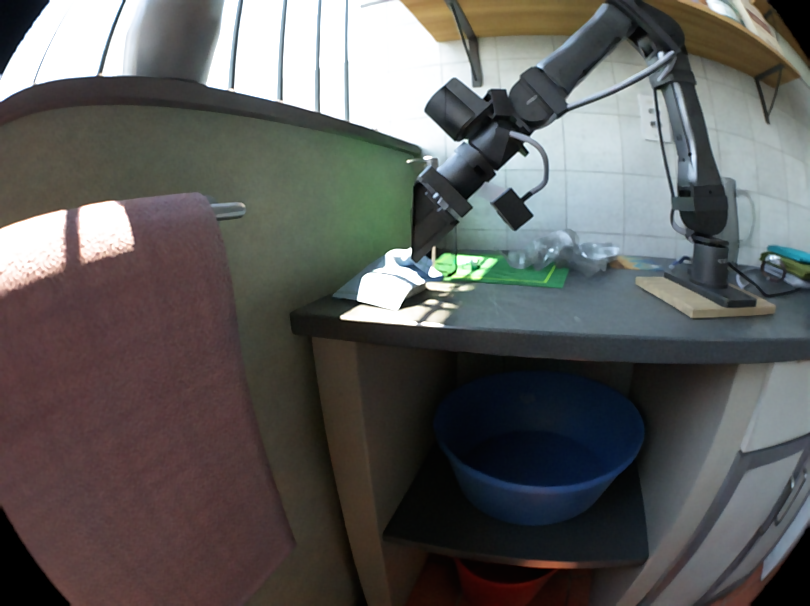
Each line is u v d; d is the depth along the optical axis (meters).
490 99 0.439
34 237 0.123
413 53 0.875
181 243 0.236
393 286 0.467
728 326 0.308
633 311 0.392
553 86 0.395
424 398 0.770
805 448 0.227
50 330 0.129
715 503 0.325
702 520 0.344
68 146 0.185
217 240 0.270
